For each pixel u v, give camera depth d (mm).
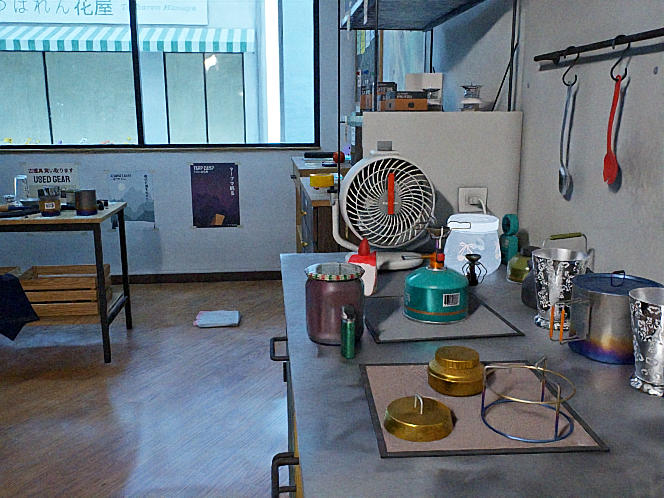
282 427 2394
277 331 3461
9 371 2925
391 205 1303
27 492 1984
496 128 1485
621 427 670
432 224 1002
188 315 3741
